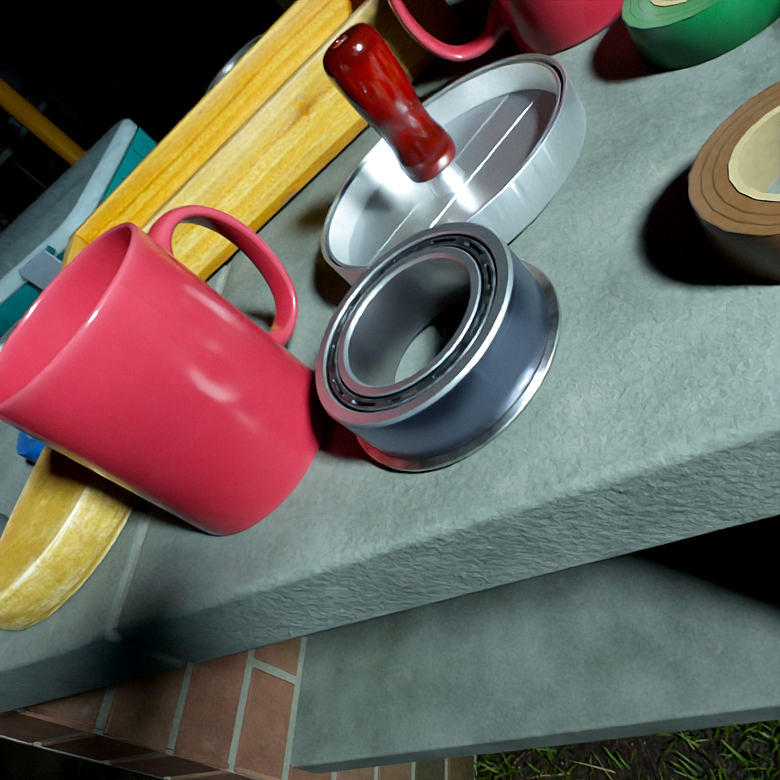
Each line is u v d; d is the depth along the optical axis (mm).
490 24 335
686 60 253
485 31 341
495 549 215
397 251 250
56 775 1634
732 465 174
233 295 409
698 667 543
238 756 691
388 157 349
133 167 647
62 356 207
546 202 256
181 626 279
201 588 268
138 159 658
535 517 198
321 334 318
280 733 742
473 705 645
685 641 559
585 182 256
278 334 302
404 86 269
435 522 211
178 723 655
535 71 296
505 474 203
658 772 860
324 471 259
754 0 232
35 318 269
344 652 779
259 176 414
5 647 345
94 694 598
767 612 534
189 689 675
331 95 398
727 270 193
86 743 626
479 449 212
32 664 327
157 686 647
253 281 402
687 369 184
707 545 590
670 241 213
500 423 210
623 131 259
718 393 174
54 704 569
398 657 728
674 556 603
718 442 169
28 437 443
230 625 275
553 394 209
